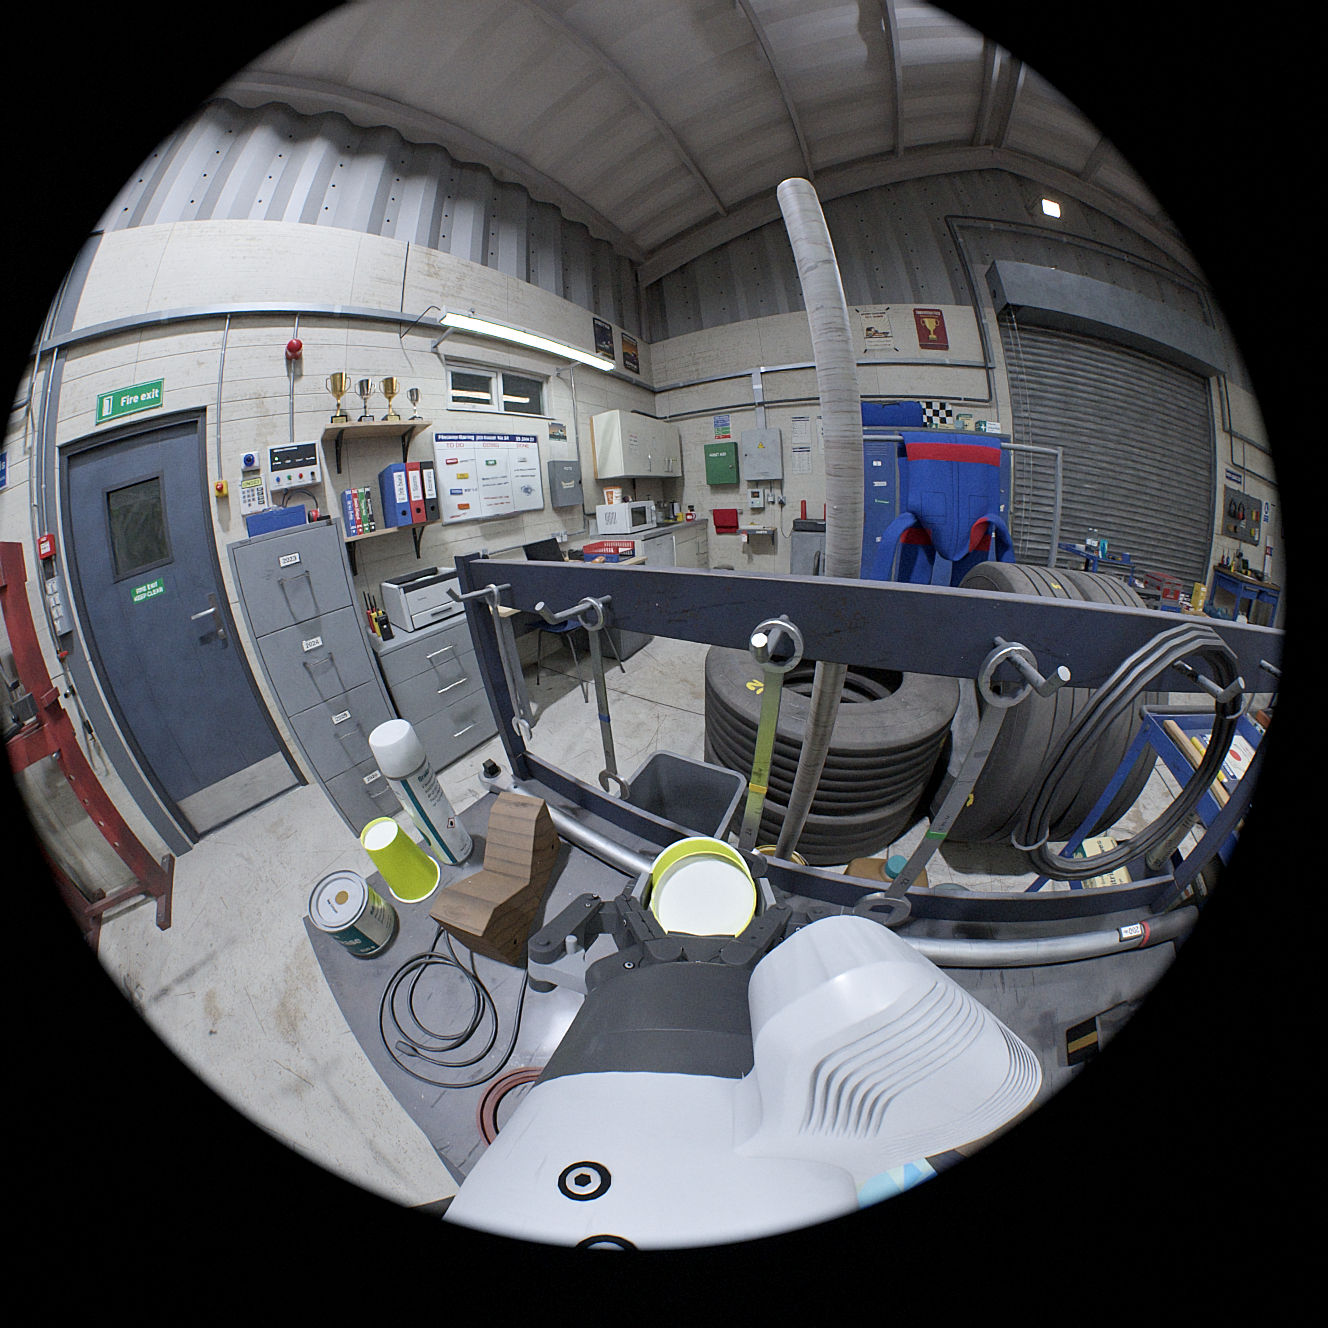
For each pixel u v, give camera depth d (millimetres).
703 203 2354
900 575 1406
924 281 1847
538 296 2199
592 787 471
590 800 472
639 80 761
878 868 558
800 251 138
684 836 377
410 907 283
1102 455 1192
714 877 155
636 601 301
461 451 1937
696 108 1060
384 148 680
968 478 1022
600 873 374
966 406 2047
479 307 1801
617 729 1809
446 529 1943
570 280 2584
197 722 704
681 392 3690
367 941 199
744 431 3317
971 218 1064
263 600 737
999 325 1524
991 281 1295
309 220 658
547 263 2252
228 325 562
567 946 92
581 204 2085
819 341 164
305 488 1179
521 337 1682
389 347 1383
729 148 1542
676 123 1238
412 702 1328
